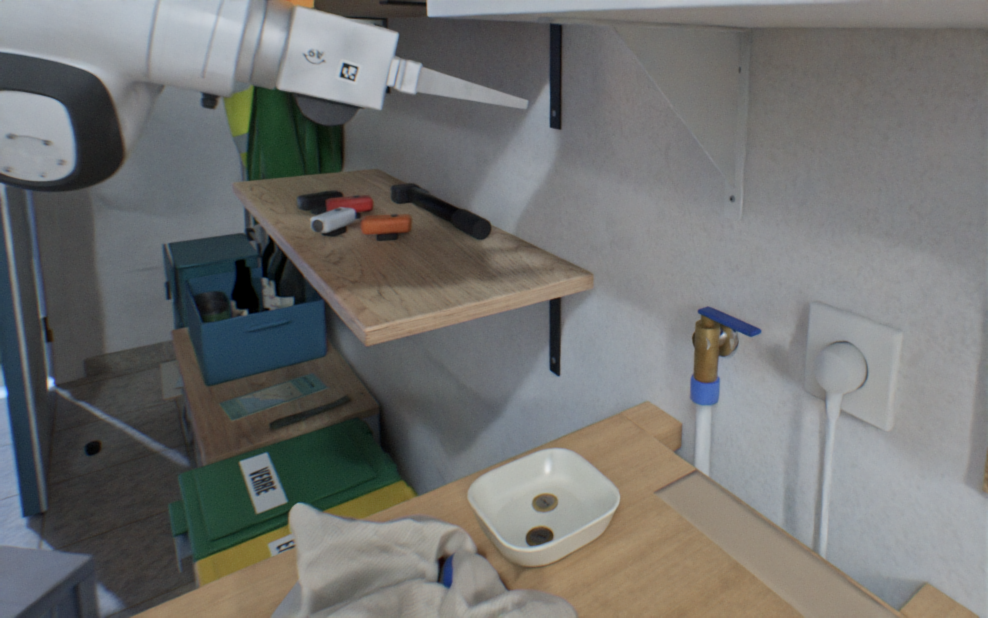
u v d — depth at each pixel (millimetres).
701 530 558
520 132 945
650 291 747
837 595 493
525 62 919
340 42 456
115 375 2532
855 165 531
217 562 1065
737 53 606
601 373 837
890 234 512
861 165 527
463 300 731
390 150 1377
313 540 435
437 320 701
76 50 389
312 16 445
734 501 595
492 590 448
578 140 833
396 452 1525
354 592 448
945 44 467
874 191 520
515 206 975
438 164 1185
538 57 891
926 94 480
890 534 532
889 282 516
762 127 602
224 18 412
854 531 559
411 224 944
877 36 507
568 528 551
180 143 2608
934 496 500
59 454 2051
